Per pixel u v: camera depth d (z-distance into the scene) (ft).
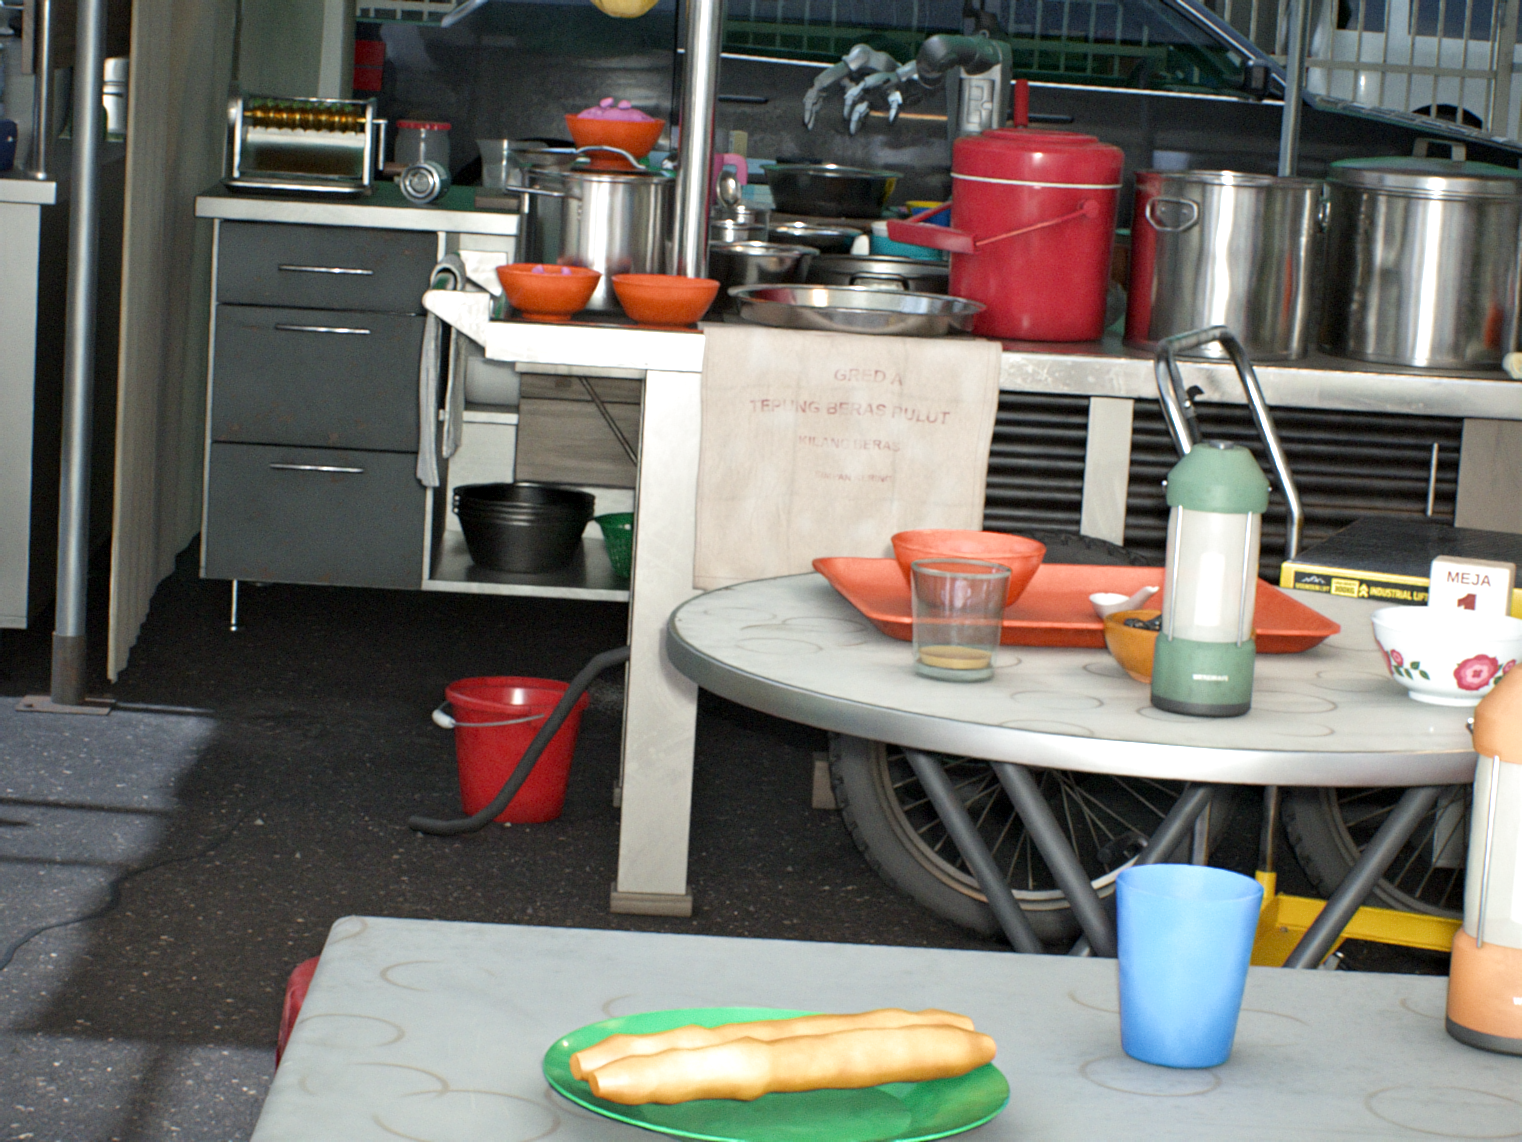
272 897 16.696
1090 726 9.108
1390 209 16.756
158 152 22.026
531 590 22.874
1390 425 16.579
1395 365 16.828
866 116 28.188
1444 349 16.774
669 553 16.546
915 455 16.145
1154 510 16.611
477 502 23.226
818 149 38.812
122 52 23.835
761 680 9.454
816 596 10.728
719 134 38.751
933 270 18.170
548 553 23.296
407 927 6.865
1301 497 16.643
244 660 22.051
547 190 16.643
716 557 16.182
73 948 15.660
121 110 28.835
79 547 20.293
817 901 17.239
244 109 23.247
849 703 9.230
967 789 19.153
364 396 22.580
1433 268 16.721
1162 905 6.202
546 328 16.046
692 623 10.170
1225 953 6.225
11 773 18.775
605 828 18.410
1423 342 16.776
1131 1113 6.010
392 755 19.747
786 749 20.502
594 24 38.769
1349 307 16.948
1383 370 16.235
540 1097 5.901
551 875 17.411
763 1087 5.767
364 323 22.510
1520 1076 6.349
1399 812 9.829
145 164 20.727
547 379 18.866
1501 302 16.817
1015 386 16.150
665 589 16.571
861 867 17.941
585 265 16.766
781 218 22.838
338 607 23.976
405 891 16.950
